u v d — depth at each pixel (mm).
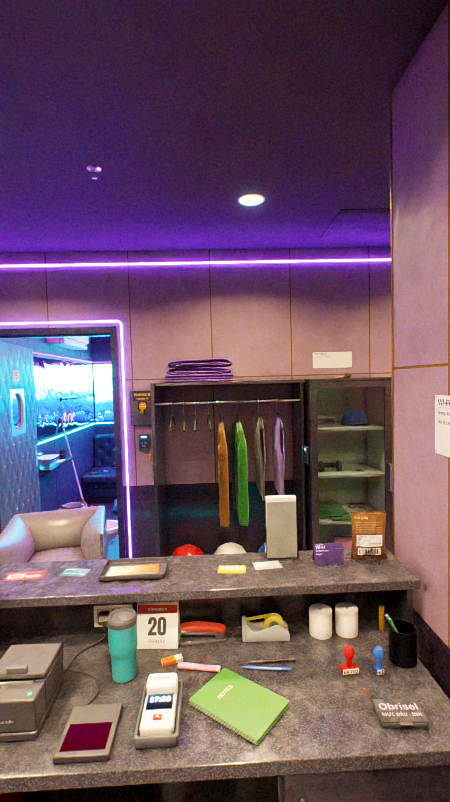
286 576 1334
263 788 1273
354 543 1435
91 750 929
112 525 4092
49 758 932
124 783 900
